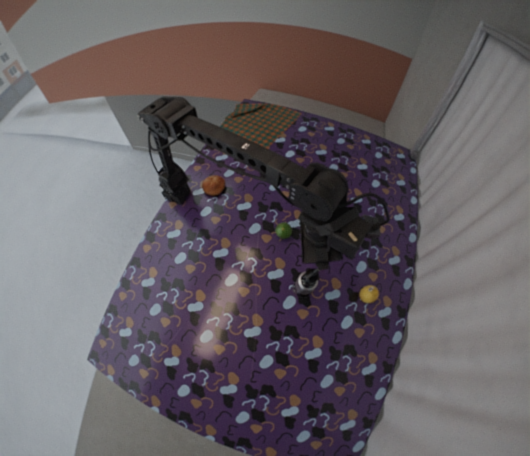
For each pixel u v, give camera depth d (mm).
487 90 439
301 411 619
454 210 641
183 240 868
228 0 1507
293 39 1830
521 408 151
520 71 246
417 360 575
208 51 2214
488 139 455
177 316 748
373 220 434
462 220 578
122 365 658
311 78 2233
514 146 339
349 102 2339
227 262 834
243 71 2411
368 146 1106
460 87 626
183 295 780
